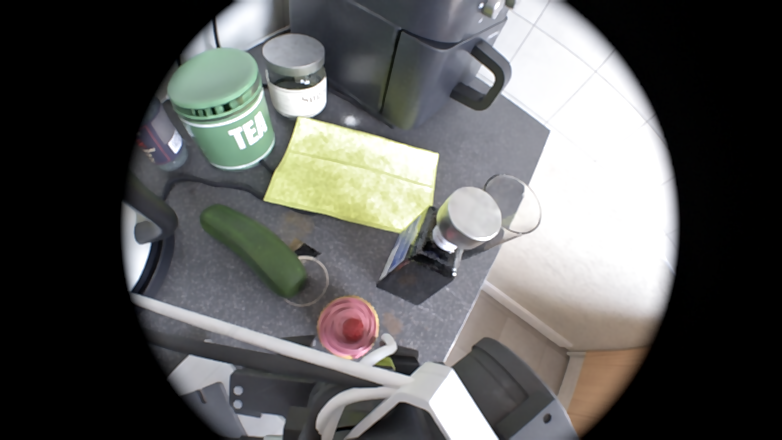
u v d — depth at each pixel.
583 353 1.197
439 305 0.314
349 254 0.312
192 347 0.060
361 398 0.060
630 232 0.599
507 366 0.087
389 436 0.055
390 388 0.060
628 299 0.767
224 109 0.227
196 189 0.294
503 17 0.338
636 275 0.678
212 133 0.246
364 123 0.403
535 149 0.489
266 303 0.266
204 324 0.067
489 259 0.359
